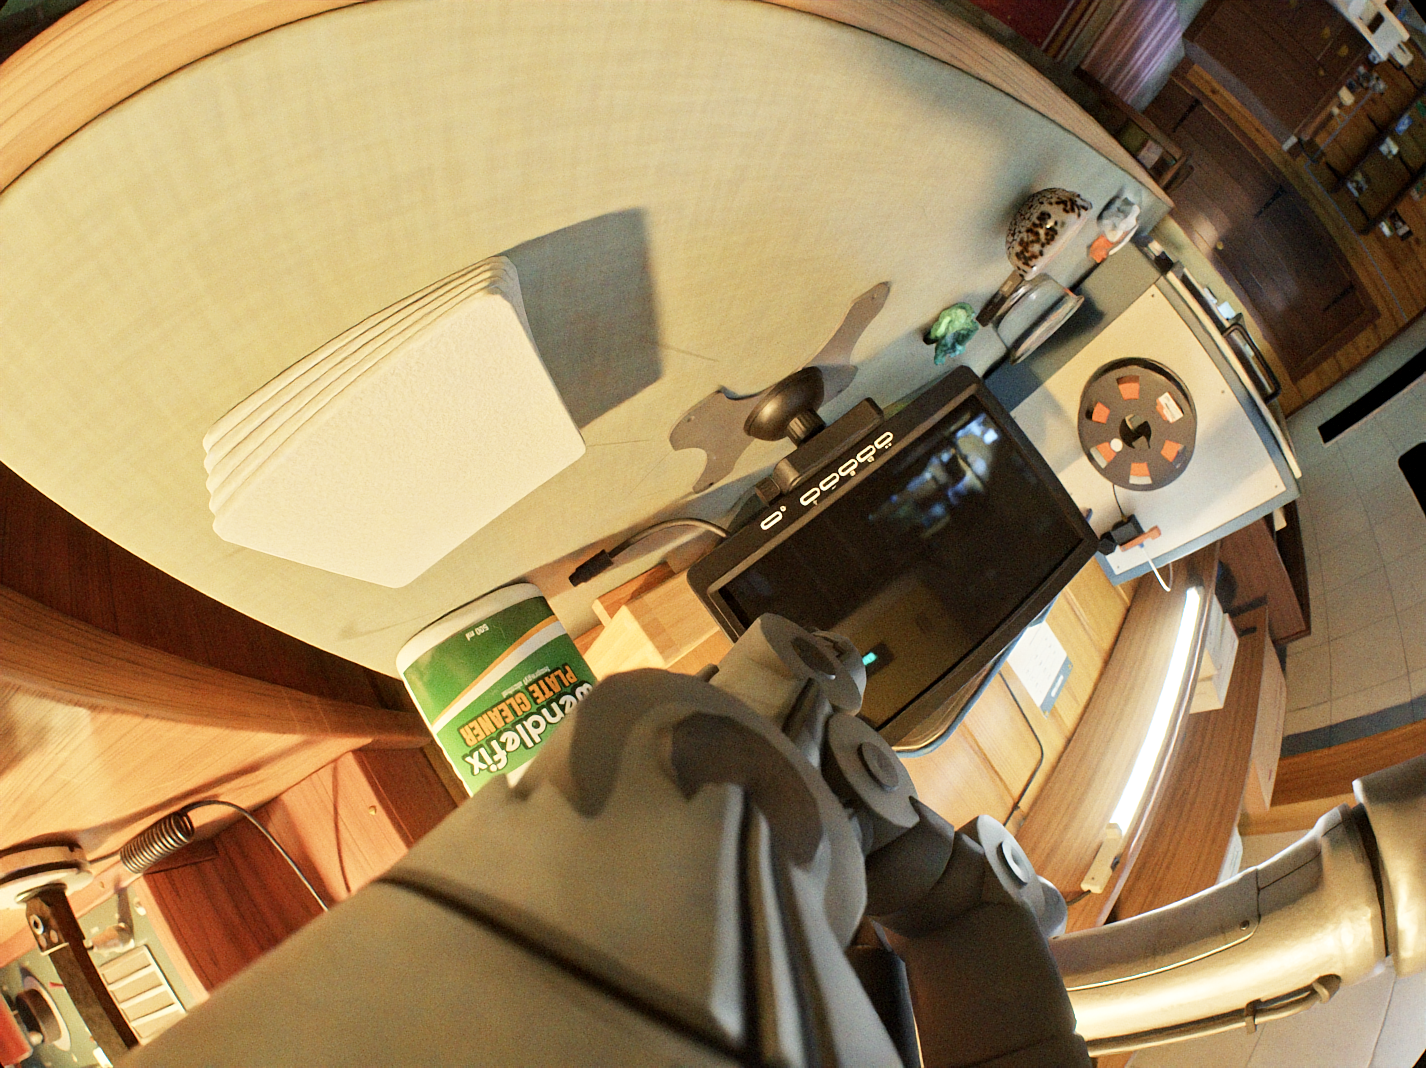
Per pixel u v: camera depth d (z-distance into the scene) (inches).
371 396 2.55
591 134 2.52
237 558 3.24
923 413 8.74
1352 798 14.32
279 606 4.22
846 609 8.41
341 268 2.19
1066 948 5.42
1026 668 29.42
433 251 2.58
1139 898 20.23
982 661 7.93
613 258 3.74
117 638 3.66
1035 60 38.50
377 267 2.38
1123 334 21.61
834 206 4.80
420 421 3.06
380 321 2.64
